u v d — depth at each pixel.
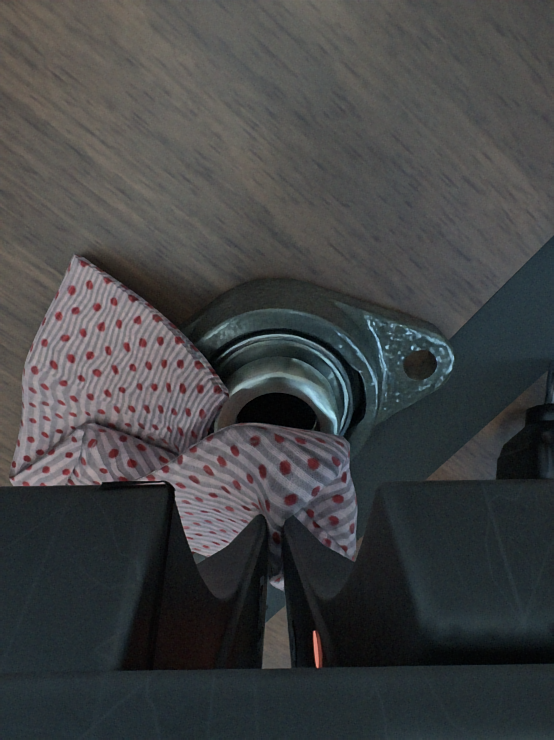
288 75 0.156
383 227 0.174
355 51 0.153
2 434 0.208
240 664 0.069
